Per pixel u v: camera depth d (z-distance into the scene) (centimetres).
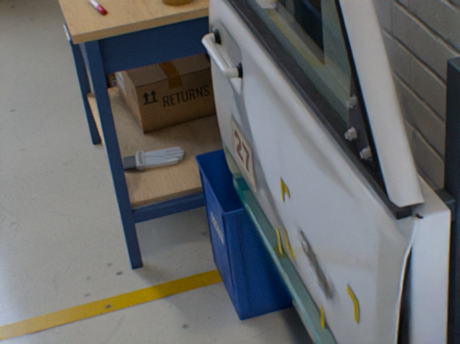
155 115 336.0
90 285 305.9
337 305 159.1
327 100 157.4
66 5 281.4
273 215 193.1
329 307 165.2
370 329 143.6
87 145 382.9
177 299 295.3
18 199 354.2
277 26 184.7
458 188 143.9
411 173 127.6
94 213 340.8
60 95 423.4
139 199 302.7
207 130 335.4
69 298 301.4
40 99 422.2
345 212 145.7
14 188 361.0
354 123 139.1
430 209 128.6
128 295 299.3
